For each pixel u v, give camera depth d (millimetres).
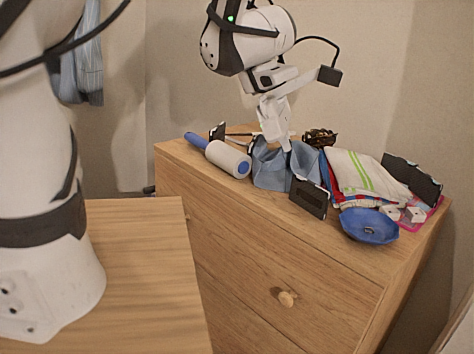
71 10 288
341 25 803
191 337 355
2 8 176
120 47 1421
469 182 671
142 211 573
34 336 315
